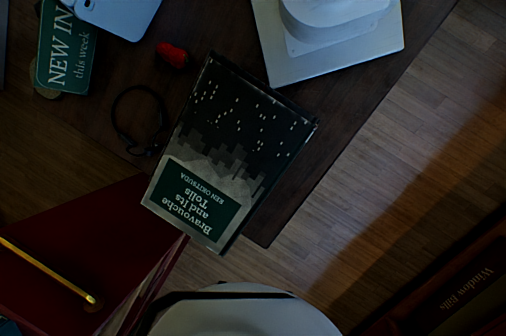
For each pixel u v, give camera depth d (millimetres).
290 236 1285
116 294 542
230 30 362
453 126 977
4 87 1386
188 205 293
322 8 255
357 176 1117
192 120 259
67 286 457
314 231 1247
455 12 870
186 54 367
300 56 341
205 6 359
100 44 412
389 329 1143
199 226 299
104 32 404
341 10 254
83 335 446
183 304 73
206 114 254
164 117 423
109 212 742
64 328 440
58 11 348
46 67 371
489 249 989
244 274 1427
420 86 960
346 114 363
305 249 1290
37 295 461
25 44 1274
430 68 935
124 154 468
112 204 779
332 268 1290
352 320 1363
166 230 809
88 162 1421
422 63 936
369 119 1034
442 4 302
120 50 407
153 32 387
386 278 1241
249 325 57
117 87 429
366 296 1298
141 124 441
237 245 1375
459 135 982
